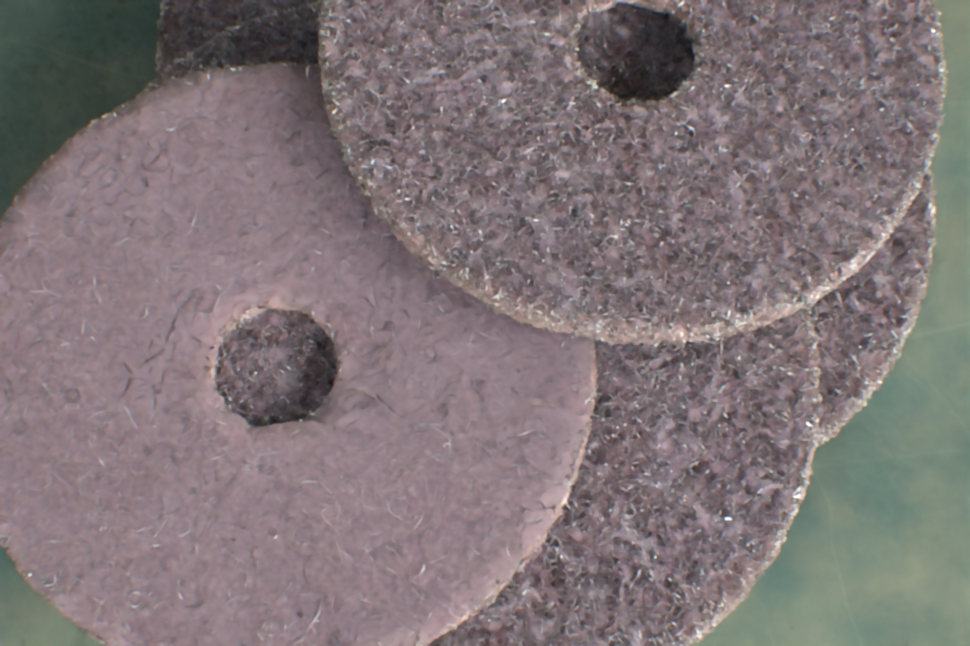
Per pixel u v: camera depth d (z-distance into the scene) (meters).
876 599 0.530
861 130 0.514
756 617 0.530
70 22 0.568
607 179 0.506
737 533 0.499
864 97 0.516
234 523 0.498
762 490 0.500
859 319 0.514
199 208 0.513
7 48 0.567
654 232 0.503
